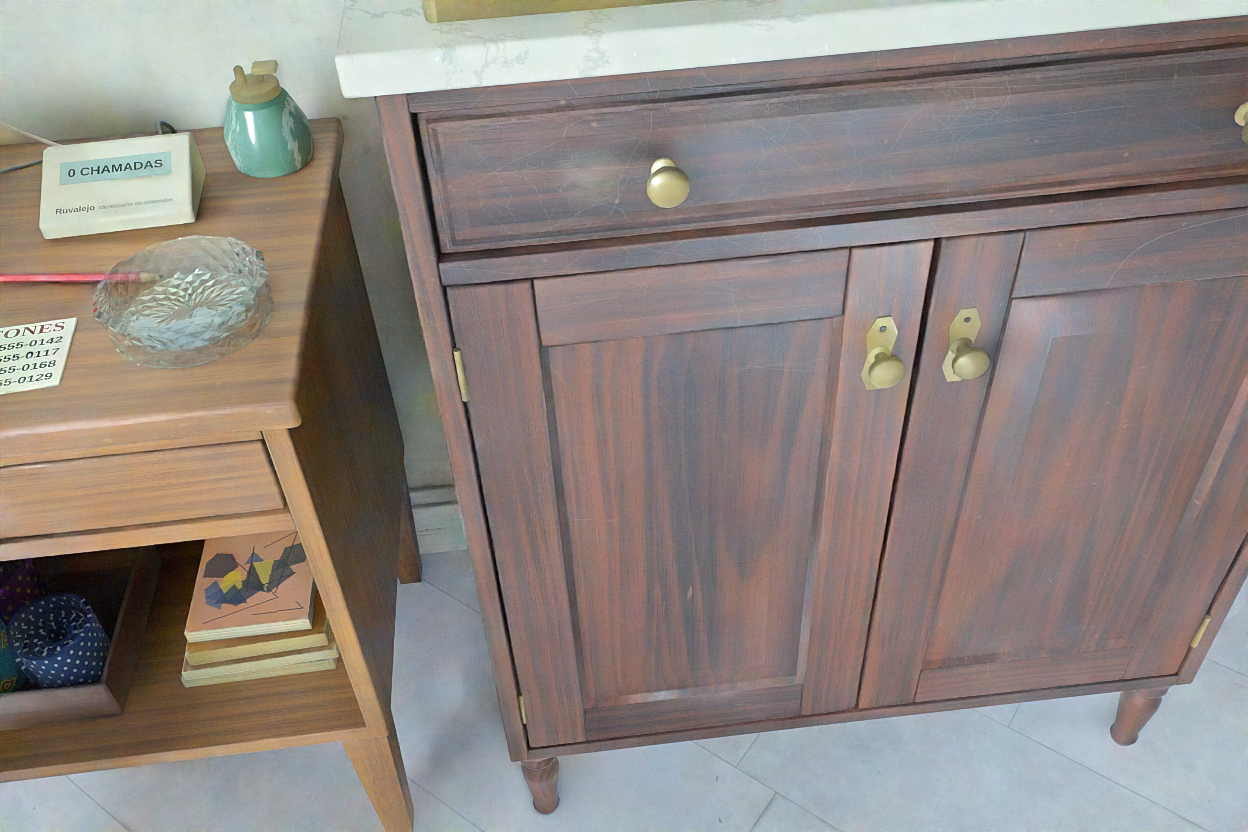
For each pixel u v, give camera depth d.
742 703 1.056
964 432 0.842
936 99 0.654
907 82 0.645
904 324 0.765
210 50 0.999
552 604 0.927
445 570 1.430
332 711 1.030
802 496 0.879
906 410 0.833
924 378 0.801
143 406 0.739
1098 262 0.747
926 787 1.184
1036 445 0.862
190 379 0.758
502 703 1.013
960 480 0.878
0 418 0.736
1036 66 0.648
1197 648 1.070
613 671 1.005
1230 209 0.731
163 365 0.770
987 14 0.606
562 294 0.718
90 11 0.966
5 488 0.779
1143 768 1.190
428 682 1.307
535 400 0.776
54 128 1.032
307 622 1.036
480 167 0.651
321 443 0.869
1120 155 0.693
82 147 0.910
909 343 0.777
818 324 0.765
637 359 0.767
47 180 0.896
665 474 0.840
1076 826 1.146
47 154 0.906
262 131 0.921
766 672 1.035
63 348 0.785
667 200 0.648
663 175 0.640
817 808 1.171
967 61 0.639
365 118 1.057
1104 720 1.233
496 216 0.674
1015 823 1.151
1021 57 0.647
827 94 0.648
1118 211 0.720
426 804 1.194
